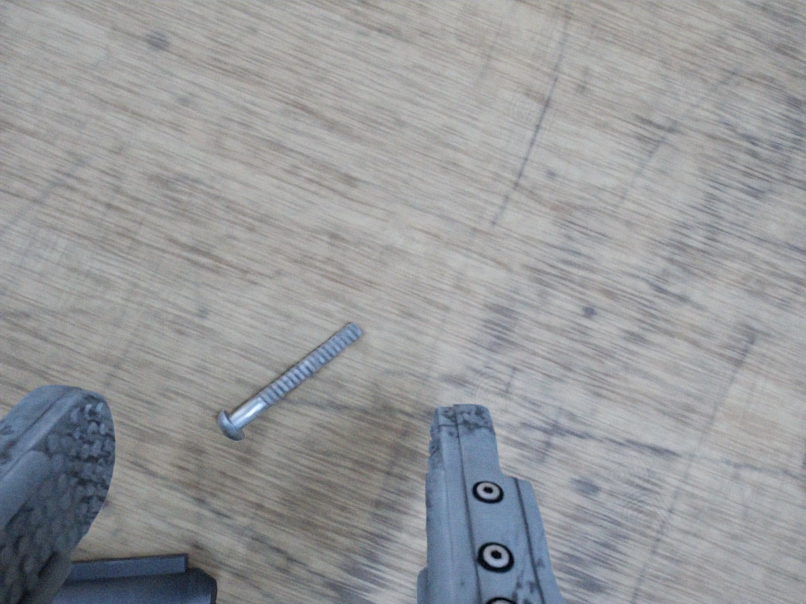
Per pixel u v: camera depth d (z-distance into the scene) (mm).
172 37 160
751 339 159
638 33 167
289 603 146
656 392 156
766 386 158
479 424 111
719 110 166
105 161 155
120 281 152
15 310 150
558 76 164
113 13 160
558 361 156
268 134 158
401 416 152
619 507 152
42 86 157
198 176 156
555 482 152
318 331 153
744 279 161
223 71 160
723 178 164
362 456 150
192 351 151
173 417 149
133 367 150
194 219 155
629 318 158
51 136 155
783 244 163
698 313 159
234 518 147
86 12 159
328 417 151
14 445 98
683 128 165
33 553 100
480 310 156
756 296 160
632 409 155
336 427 151
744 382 158
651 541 152
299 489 149
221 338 152
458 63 163
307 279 155
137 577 136
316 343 153
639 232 161
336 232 156
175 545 146
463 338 155
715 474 155
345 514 149
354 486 150
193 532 146
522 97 163
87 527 117
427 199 159
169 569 137
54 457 105
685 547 152
